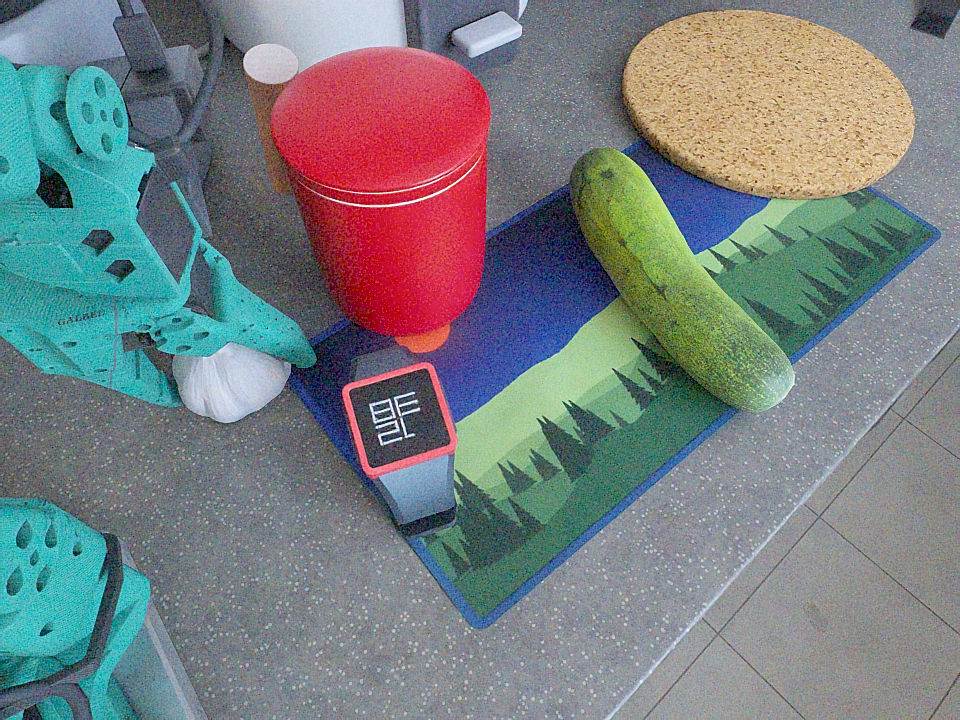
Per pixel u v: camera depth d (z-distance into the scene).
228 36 0.422
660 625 0.273
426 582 0.282
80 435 0.318
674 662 1.099
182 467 0.310
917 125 0.438
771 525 0.296
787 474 0.308
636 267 0.328
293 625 0.273
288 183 0.361
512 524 0.294
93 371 0.244
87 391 0.331
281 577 0.283
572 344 0.345
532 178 0.411
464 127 0.256
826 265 0.373
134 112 0.236
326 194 0.250
